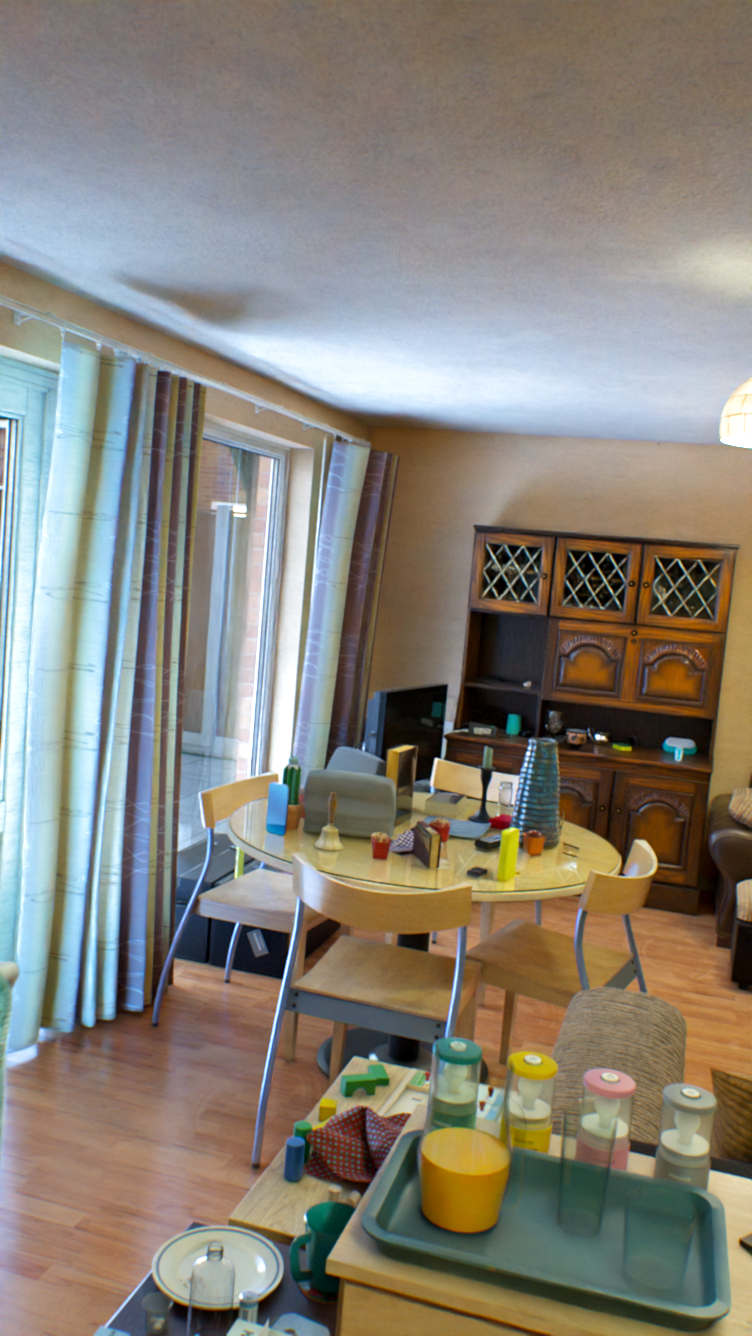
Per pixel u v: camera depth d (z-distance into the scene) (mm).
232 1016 3840
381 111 1798
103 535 3418
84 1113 3119
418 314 3276
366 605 5804
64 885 3540
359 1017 2913
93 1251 2526
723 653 5480
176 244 2725
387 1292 1311
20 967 3378
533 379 4236
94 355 3247
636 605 5584
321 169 2097
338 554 5475
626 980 3362
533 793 3433
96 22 1570
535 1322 1249
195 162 2119
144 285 3204
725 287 2686
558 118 1766
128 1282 2432
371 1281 1304
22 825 3685
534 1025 3982
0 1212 2640
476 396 4794
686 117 1720
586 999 2512
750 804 5057
